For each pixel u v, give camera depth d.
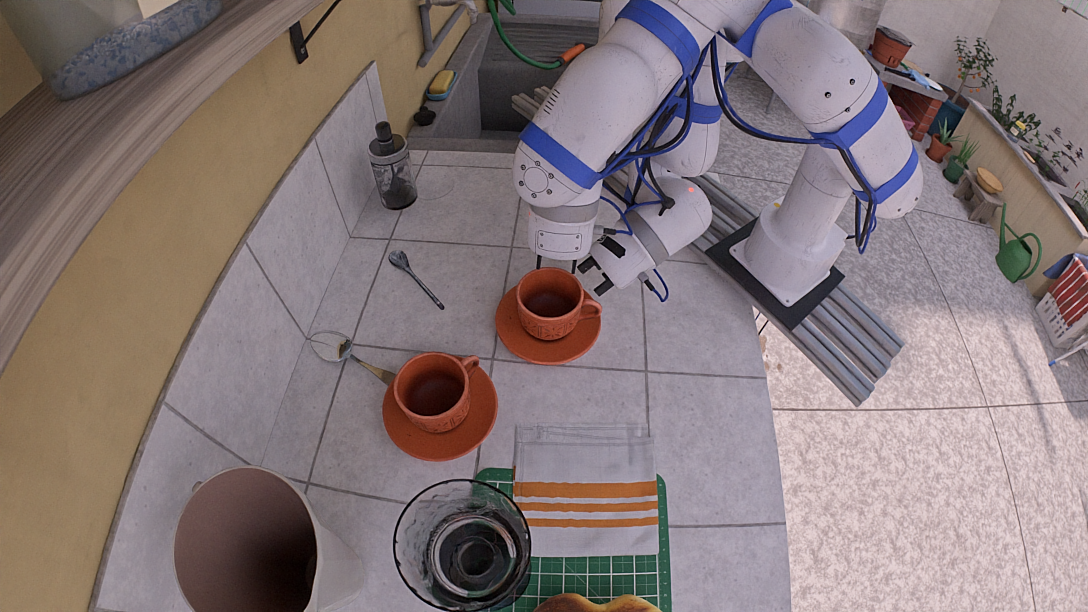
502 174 0.833
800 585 1.056
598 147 0.379
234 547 0.329
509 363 0.599
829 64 0.277
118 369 0.289
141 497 0.294
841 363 0.571
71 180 0.099
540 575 0.439
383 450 0.521
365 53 0.701
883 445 1.305
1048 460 1.178
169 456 0.337
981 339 1.569
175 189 0.344
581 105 0.360
